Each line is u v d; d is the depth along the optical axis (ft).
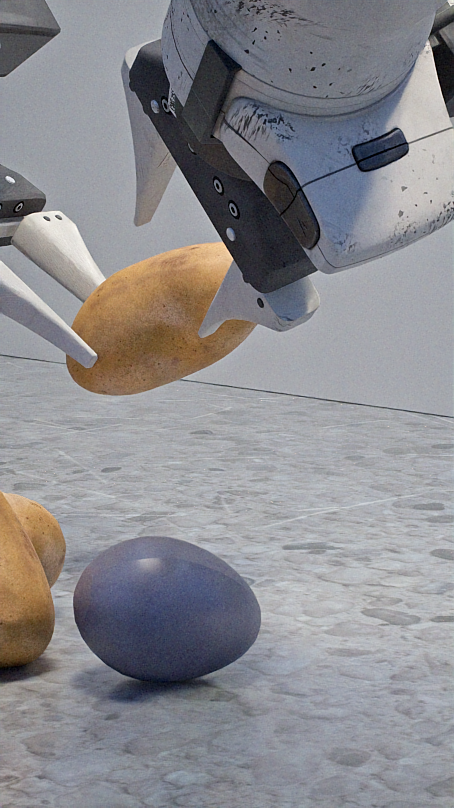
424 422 4.297
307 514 3.101
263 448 3.832
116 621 1.967
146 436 3.964
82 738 1.851
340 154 1.726
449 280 4.359
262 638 2.268
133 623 1.962
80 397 4.611
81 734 1.864
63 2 5.218
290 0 1.534
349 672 2.121
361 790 1.713
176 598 1.968
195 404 4.528
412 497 3.289
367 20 1.539
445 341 4.387
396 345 4.496
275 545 2.837
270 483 3.402
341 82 1.658
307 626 2.333
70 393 4.688
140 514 3.065
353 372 4.604
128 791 1.696
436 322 4.400
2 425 4.079
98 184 5.199
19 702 1.970
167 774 1.746
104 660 2.016
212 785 1.718
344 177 1.726
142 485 3.348
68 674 2.085
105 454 3.701
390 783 1.735
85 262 2.778
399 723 1.927
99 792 1.691
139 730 1.882
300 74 1.645
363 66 1.648
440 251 4.368
